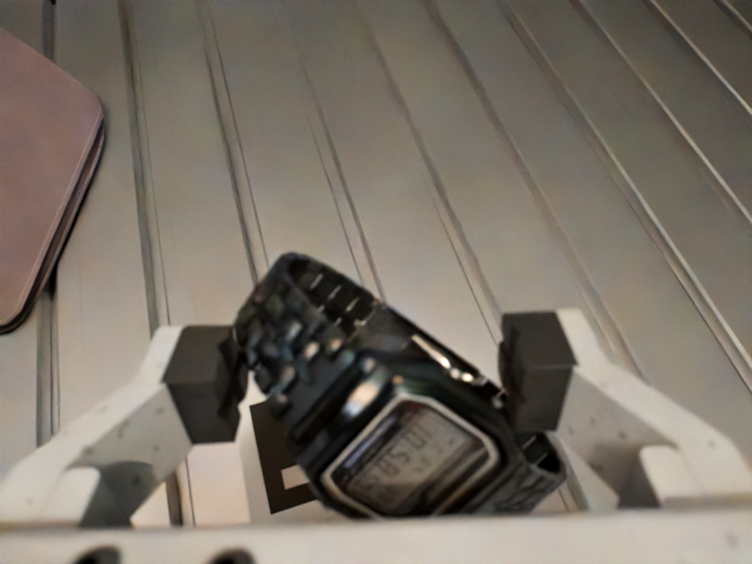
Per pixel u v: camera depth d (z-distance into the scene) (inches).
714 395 10.17
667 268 11.54
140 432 3.41
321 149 13.70
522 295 11.18
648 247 11.80
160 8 15.72
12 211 10.73
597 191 12.54
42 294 11.17
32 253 10.84
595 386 3.33
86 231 11.84
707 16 15.85
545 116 13.72
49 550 2.29
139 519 9.00
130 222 11.97
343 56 14.75
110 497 3.01
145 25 15.33
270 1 15.99
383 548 2.23
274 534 2.31
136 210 12.13
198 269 11.39
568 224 12.07
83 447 3.06
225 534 2.33
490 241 11.82
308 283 4.46
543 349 3.61
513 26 16.10
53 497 2.80
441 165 12.87
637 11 15.91
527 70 14.56
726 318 10.97
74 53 14.72
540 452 4.80
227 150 13.24
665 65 14.75
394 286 11.25
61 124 12.00
